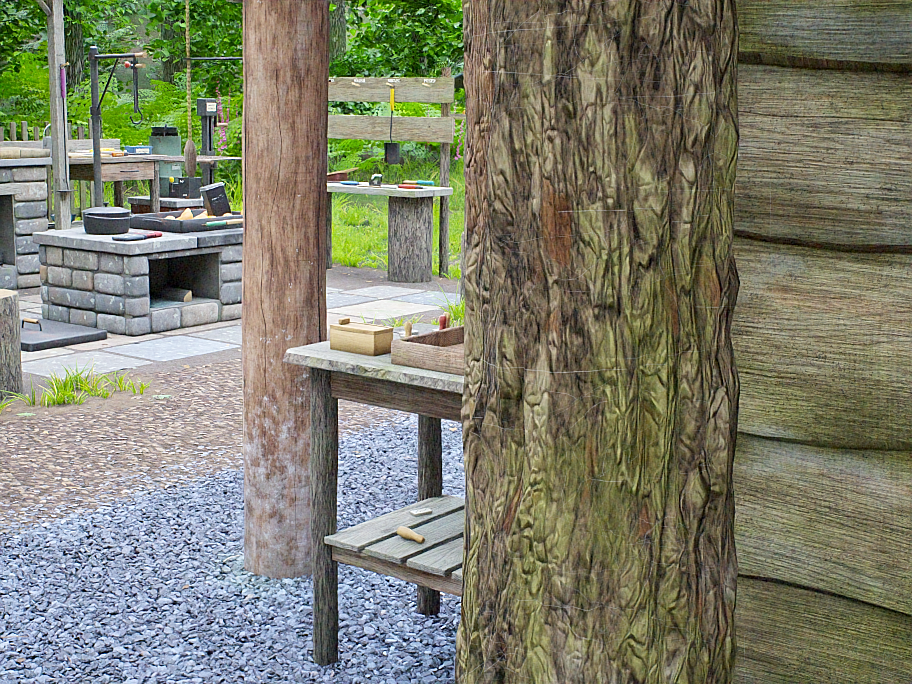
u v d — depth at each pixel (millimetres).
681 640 755
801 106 1432
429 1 20970
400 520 3074
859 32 1374
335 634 3016
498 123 722
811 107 1425
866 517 1447
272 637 3181
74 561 3693
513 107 711
